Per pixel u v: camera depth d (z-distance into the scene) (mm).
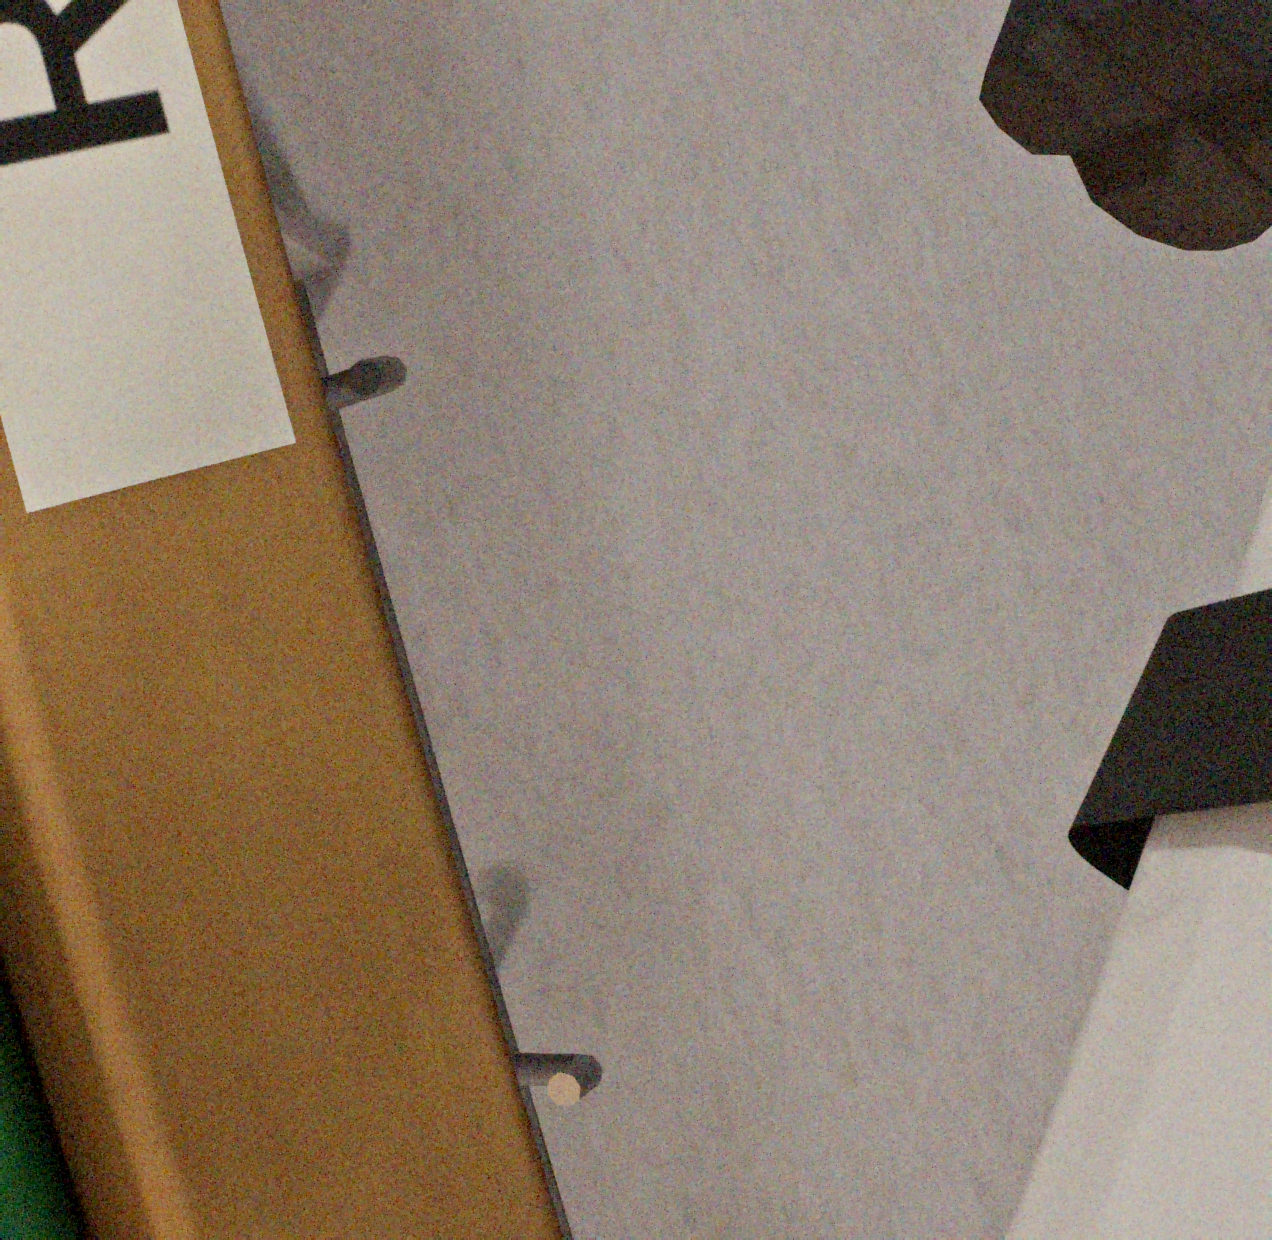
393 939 156
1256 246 575
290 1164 151
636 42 503
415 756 158
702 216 506
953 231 535
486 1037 158
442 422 476
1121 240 556
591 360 492
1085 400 547
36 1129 152
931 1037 514
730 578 502
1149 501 553
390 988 156
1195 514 559
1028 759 532
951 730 523
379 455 469
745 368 508
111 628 149
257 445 154
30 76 149
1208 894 94
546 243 489
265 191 157
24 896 150
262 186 157
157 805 150
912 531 523
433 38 482
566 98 494
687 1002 489
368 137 474
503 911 473
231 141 155
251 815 152
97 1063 148
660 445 497
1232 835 94
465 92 484
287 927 153
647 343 498
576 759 483
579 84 496
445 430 476
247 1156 150
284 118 466
